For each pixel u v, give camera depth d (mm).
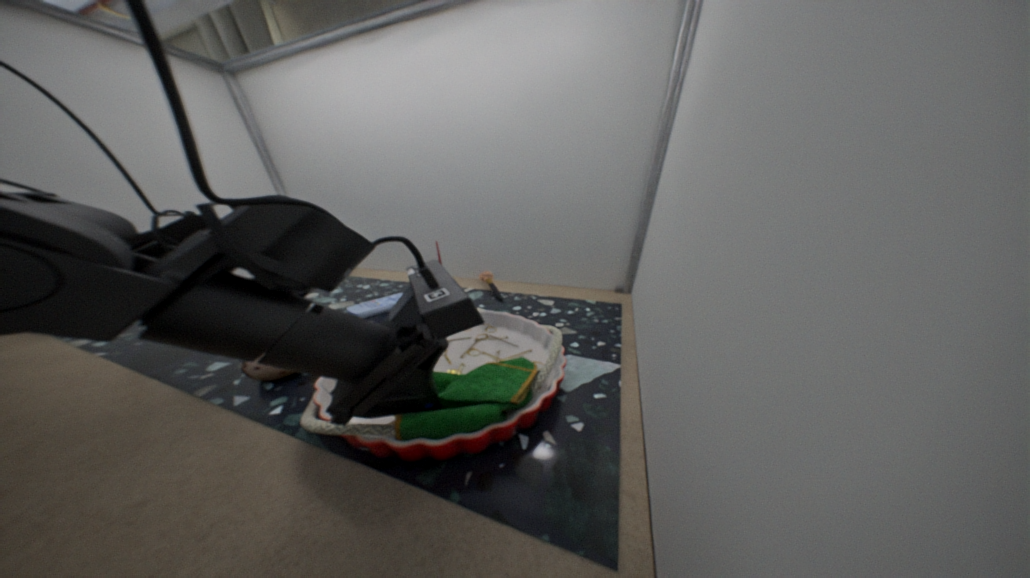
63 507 201
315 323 162
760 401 94
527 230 670
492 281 702
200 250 122
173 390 329
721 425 117
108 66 568
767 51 141
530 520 187
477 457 234
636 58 449
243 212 134
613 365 362
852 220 70
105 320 101
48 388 336
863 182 69
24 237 89
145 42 96
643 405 282
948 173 51
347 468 228
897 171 61
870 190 67
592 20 444
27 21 487
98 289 97
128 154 609
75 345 438
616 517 188
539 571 162
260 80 711
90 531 186
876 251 62
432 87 578
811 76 99
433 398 241
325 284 169
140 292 105
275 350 150
